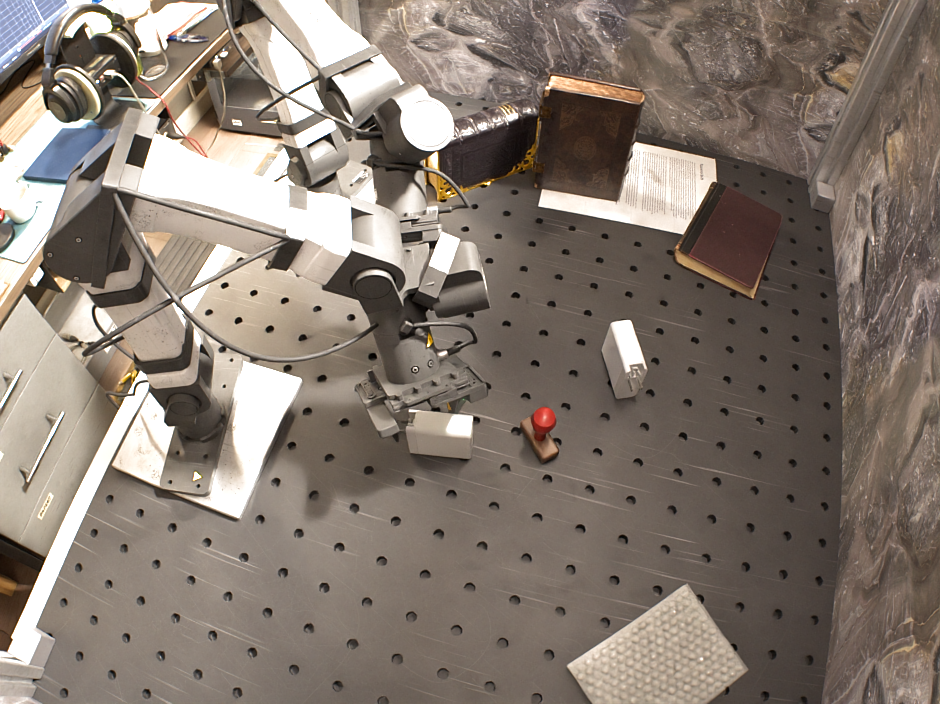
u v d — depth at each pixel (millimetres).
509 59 1070
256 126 2201
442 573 703
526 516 741
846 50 837
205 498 732
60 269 450
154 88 1237
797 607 673
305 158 845
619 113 873
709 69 964
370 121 646
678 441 794
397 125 603
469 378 662
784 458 780
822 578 690
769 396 830
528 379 841
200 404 688
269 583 690
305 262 524
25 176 1083
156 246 1960
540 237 975
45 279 1081
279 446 784
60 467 1225
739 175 1069
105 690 603
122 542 705
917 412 605
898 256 726
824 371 852
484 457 781
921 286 650
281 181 1024
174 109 2159
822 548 712
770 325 894
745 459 780
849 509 713
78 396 1255
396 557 712
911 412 619
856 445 744
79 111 1047
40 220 1025
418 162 678
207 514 732
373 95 652
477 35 1044
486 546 733
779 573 709
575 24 974
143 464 752
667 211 1012
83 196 415
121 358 1727
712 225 959
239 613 669
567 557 715
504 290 919
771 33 867
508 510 745
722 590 689
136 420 785
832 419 810
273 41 747
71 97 1016
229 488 740
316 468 769
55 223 430
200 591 679
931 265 631
